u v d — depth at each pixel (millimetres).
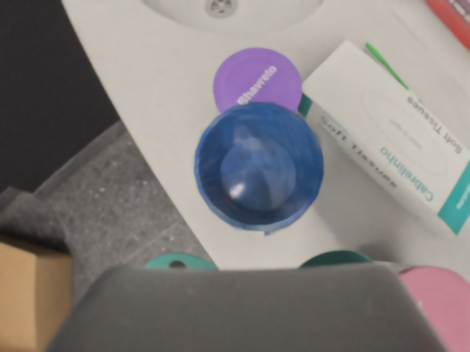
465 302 203
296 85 317
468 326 199
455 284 206
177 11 592
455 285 205
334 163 374
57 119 951
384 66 406
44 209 1246
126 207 1279
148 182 1306
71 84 876
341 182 371
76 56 799
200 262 99
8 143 830
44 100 833
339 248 355
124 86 379
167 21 401
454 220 317
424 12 433
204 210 355
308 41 406
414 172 325
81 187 1281
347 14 420
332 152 377
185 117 375
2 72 616
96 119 1128
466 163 332
